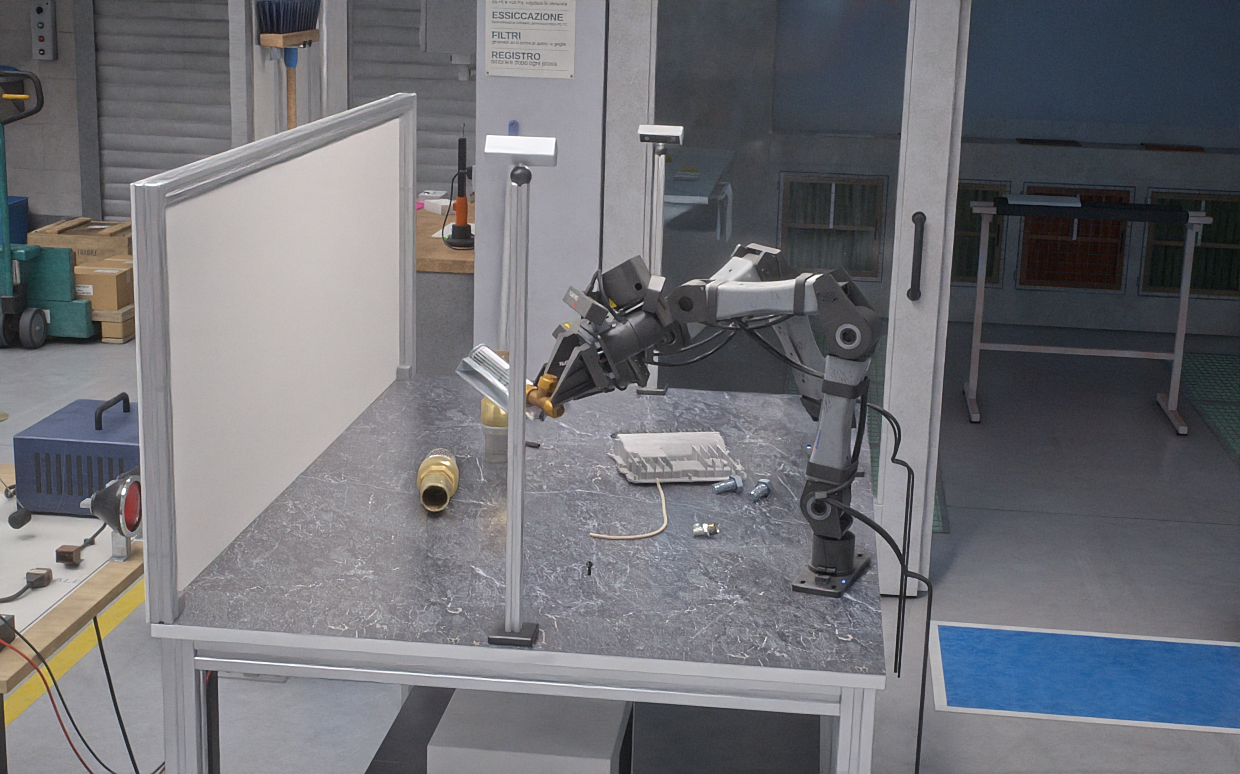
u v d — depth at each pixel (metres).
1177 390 7.299
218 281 2.666
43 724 4.232
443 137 9.554
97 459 2.978
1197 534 5.888
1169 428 7.201
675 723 3.782
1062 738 4.326
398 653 2.432
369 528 2.882
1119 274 9.007
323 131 3.072
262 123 4.301
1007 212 7.135
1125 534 5.865
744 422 3.590
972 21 9.085
